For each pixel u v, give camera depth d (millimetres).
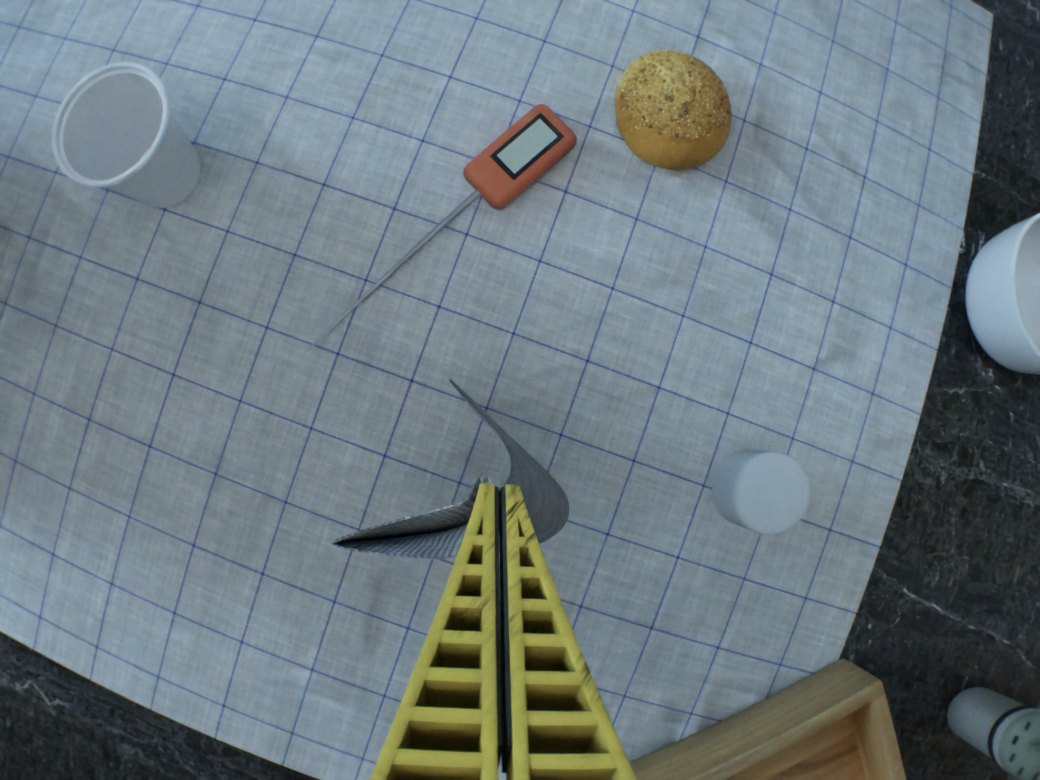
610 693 411
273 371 402
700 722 414
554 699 154
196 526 395
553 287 417
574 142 407
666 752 400
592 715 144
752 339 426
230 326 401
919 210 439
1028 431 442
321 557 401
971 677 432
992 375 441
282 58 409
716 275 425
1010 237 380
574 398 416
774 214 430
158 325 398
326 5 413
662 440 419
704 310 424
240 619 395
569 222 419
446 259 413
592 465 415
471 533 185
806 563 423
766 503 381
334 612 400
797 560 423
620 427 417
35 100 395
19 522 385
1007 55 455
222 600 395
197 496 396
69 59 397
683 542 418
